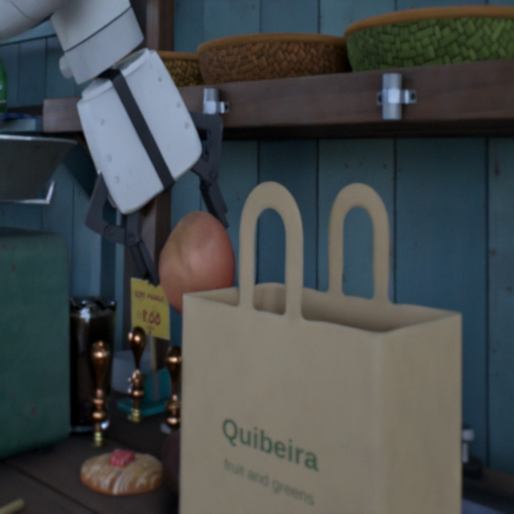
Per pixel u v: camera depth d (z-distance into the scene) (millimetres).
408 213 1183
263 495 573
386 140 1216
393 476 515
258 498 576
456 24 756
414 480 535
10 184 916
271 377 572
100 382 978
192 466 627
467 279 1111
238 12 1458
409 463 531
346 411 524
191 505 626
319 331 542
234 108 921
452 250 1129
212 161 788
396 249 1196
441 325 567
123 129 740
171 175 760
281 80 871
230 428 599
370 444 508
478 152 1107
